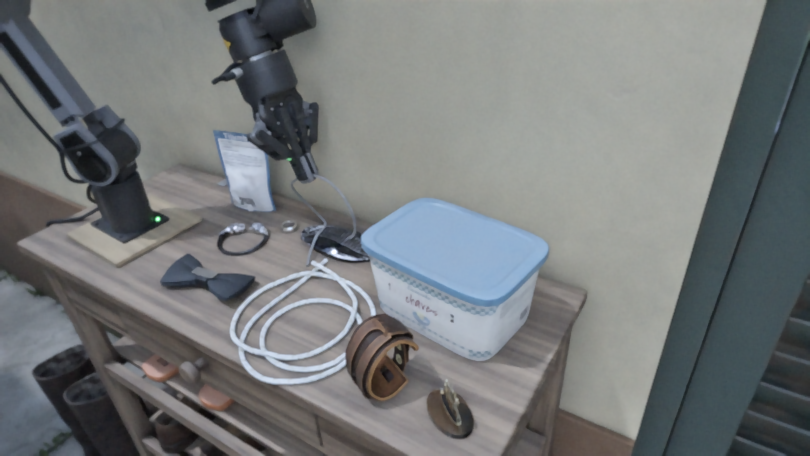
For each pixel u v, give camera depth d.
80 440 1.308
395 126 0.741
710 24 0.487
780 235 0.588
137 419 1.086
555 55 0.576
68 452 1.455
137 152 0.822
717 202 0.589
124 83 1.055
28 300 2.011
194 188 0.972
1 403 1.607
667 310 0.653
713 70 0.504
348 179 0.844
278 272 0.750
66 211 1.512
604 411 0.791
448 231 0.630
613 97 0.565
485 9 0.593
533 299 0.676
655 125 0.556
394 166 0.778
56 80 0.717
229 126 0.942
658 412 0.776
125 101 1.085
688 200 0.575
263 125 0.692
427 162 0.742
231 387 0.701
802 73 0.507
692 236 0.592
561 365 0.735
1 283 2.108
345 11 0.693
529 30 0.578
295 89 0.736
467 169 0.711
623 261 0.653
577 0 0.538
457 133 0.692
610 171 0.606
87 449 1.330
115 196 0.796
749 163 0.553
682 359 0.711
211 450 1.037
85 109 0.748
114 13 0.962
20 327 1.887
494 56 0.614
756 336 0.659
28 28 0.697
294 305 0.683
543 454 0.843
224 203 0.920
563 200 0.656
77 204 1.466
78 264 0.791
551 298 0.676
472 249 0.597
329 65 0.752
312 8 0.684
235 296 0.692
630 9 0.516
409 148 0.747
